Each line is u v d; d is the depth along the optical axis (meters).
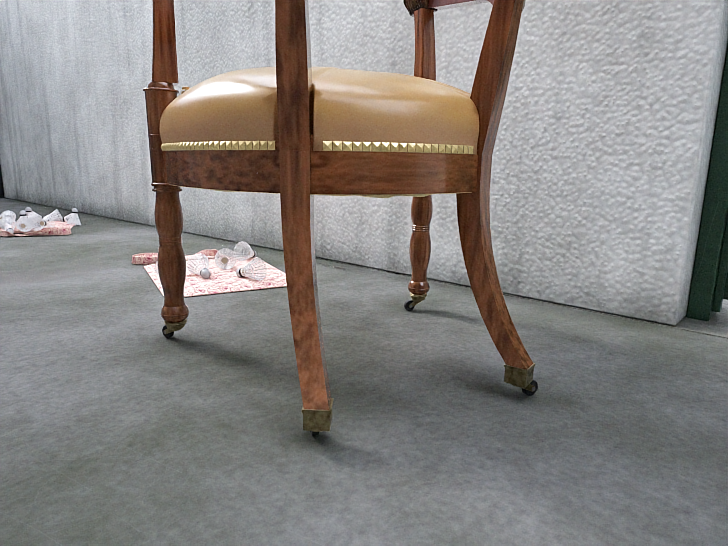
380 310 1.212
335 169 0.663
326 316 1.159
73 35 2.943
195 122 0.746
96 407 0.722
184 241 2.178
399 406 0.738
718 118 1.092
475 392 0.786
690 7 1.017
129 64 2.557
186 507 0.518
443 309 1.227
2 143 4.129
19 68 3.616
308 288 0.664
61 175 3.378
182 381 0.810
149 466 0.586
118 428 0.667
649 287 1.138
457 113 0.718
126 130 2.679
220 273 1.537
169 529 0.487
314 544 0.470
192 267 1.470
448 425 0.687
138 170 2.655
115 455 0.606
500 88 0.746
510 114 1.293
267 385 0.800
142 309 1.192
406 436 0.658
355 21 1.577
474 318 1.160
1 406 0.721
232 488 0.549
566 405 0.748
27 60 3.489
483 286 0.785
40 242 2.100
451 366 0.885
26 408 0.716
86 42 2.844
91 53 2.822
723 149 1.094
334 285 1.448
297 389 0.788
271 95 0.661
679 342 1.022
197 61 2.164
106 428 0.666
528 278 1.324
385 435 0.659
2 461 0.591
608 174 1.161
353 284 1.463
